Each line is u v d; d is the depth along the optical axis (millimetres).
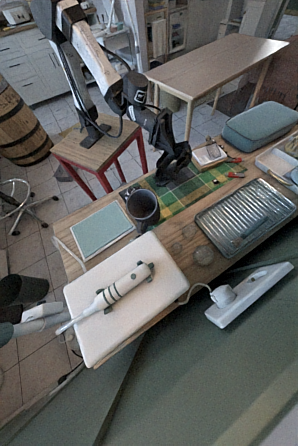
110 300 265
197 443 86
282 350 105
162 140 484
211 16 2869
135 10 1526
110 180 1676
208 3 2698
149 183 575
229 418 87
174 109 2150
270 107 615
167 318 548
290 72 1341
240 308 197
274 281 208
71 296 302
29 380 934
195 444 86
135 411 170
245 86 1699
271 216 465
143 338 468
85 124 656
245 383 101
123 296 294
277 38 3200
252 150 589
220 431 84
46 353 991
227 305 218
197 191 536
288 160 556
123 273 314
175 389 142
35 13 374
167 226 484
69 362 959
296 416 77
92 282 311
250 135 550
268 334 128
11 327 355
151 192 355
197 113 2144
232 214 445
